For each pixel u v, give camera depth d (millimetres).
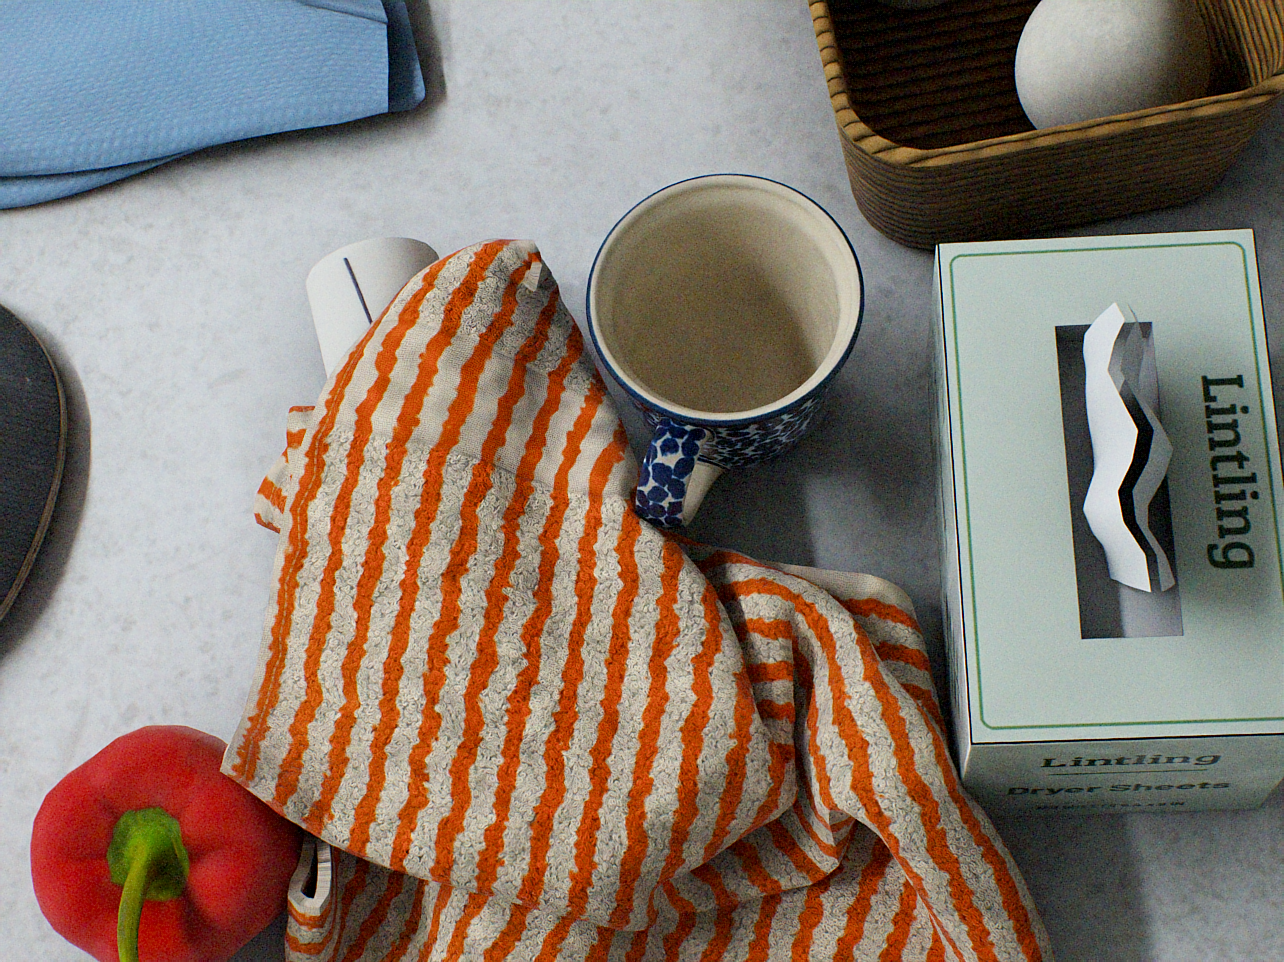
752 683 754
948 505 736
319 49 877
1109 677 690
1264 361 721
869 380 833
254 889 724
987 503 712
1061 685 690
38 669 820
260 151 887
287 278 867
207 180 884
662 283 805
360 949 766
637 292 793
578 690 743
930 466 819
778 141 870
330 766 743
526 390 783
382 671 748
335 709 752
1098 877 764
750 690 744
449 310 781
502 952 734
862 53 874
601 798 726
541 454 776
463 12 901
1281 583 696
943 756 727
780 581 762
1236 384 719
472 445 765
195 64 878
